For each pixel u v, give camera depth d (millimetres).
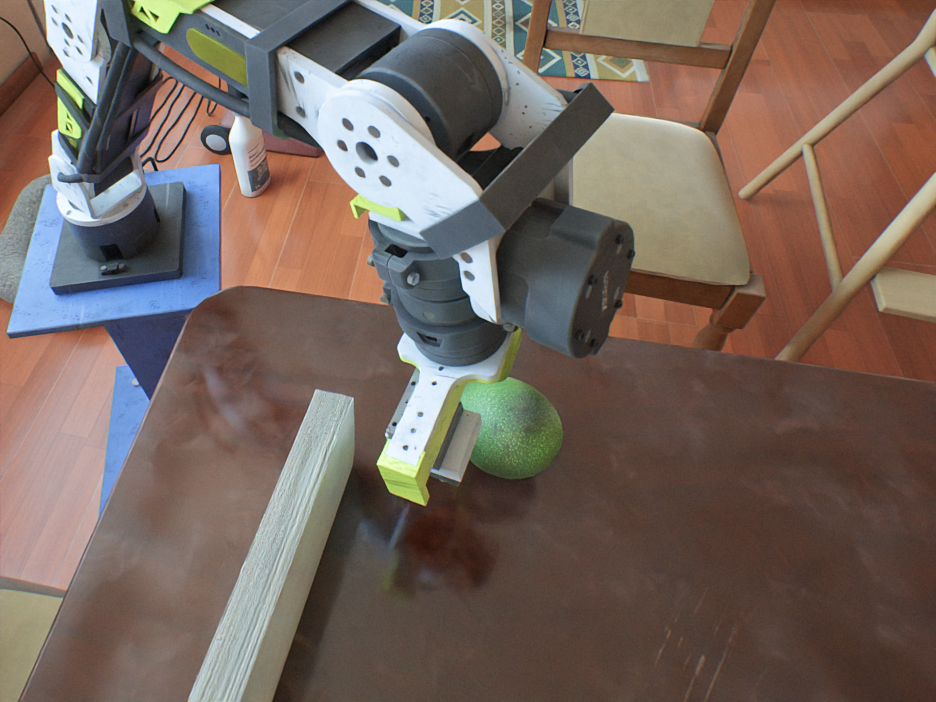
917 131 1792
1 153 1881
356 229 1622
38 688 373
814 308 1409
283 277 1527
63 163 601
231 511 437
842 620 381
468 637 382
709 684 362
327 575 408
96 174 543
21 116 2001
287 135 300
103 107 351
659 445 456
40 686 373
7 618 656
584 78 2017
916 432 456
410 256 294
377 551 416
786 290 1445
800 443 453
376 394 493
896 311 1045
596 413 475
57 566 1111
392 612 392
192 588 405
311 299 556
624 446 457
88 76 433
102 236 673
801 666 366
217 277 704
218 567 413
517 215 234
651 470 445
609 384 490
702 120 1181
